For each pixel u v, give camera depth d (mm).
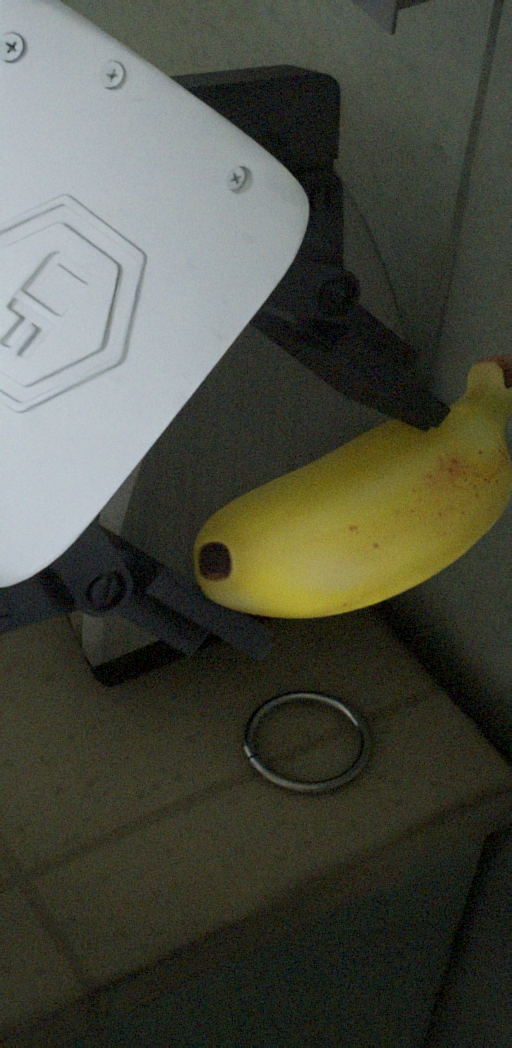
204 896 598
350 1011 733
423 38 550
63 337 349
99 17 735
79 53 337
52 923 589
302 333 411
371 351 407
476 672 670
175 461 554
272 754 636
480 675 668
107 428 359
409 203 591
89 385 354
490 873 721
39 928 588
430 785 630
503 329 572
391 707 652
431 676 662
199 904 596
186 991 637
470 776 633
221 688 655
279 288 392
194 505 575
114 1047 639
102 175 344
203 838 613
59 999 572
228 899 597
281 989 680
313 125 395
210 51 667
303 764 634
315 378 562
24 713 644
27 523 356
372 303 550
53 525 359
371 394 421
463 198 567
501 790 631
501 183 544
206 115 356
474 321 584
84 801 621
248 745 634
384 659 666
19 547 357
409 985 747
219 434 556
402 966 728
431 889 688
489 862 719
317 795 626
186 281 360
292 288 394
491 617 645
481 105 541
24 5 331
